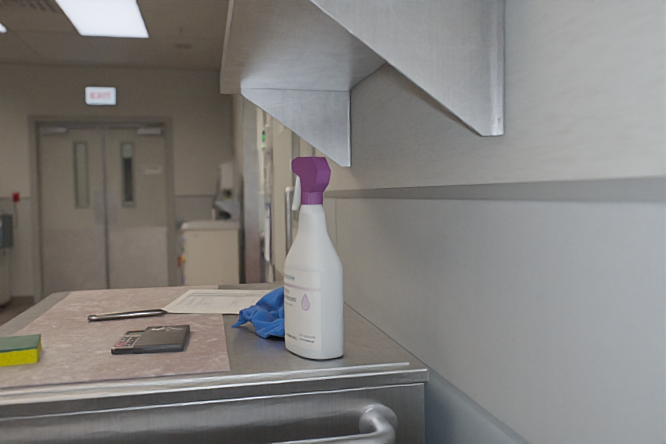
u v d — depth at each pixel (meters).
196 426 0.719
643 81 0.469
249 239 5.132
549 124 0.598
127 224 7.047
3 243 6.131
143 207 7.078
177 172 7.083
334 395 0.754
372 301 1.252
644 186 0.466
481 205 0.747
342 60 1.089
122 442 0.701
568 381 0.575
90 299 1.287
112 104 6.853
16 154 6.699
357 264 1.369
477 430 0.726
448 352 0.861
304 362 0.792
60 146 6.854
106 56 6.389
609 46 0.508
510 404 0.687
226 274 5.259
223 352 0.837
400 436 0.776
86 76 6.822
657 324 0.459
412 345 1.012
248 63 1.104
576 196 0.552
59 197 6.874
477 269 0.763
